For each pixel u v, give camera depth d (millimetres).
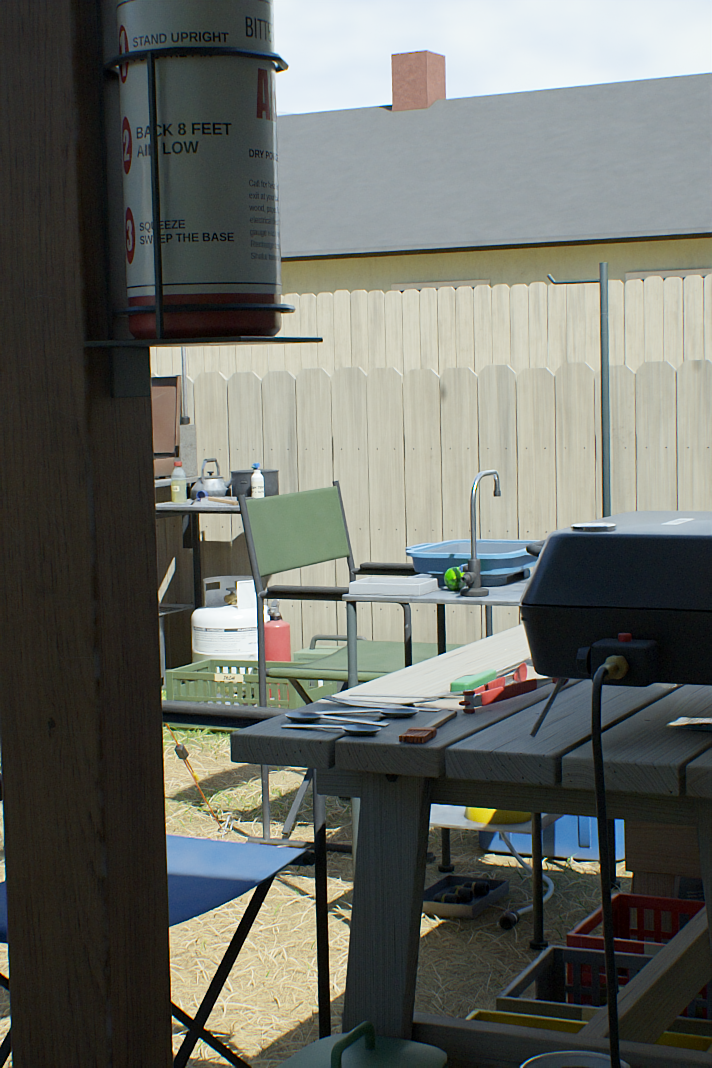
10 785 1402
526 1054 2529
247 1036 3461
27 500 1373
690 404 6560
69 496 1358
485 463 6902
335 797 5368
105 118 1342
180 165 1286
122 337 1365
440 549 4288
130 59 1287
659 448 6623
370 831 2557
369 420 7086
